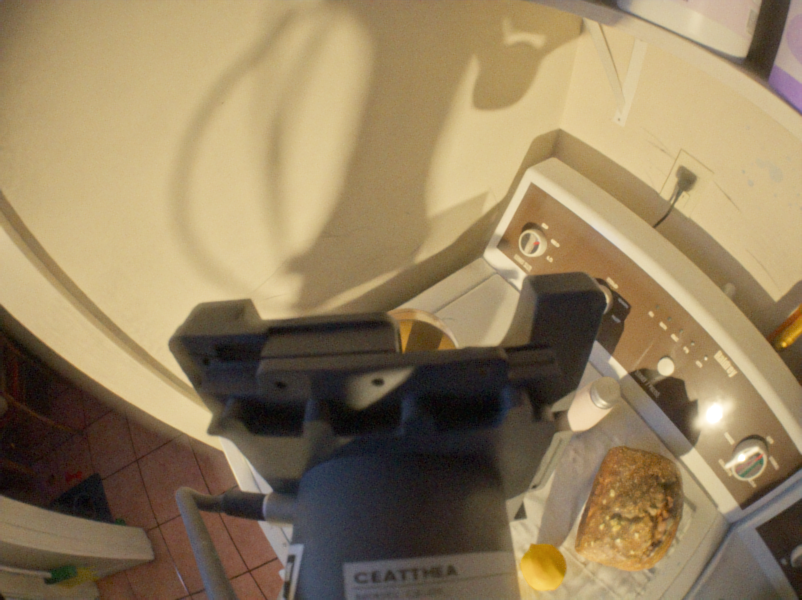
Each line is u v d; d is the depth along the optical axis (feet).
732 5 0.385
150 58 0.627
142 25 0.543
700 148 1.253
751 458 0.887
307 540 0.195
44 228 0.680
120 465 3.843
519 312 0.298
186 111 0.811
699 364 1.168
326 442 0.225
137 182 0.846
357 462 0.230
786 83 0.376
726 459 1.038
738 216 1.215
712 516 1.017
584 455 1.342
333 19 0.866
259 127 1.004
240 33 0.741
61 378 4.254
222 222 1.160
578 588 0.974
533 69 1.509
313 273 1.649
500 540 0.198
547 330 0.270
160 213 0.970
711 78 0.982
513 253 1.889
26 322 0.728
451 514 0.197
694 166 1.326
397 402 0.226
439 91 1.320
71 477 3.477
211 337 0.244
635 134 1.573
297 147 1.147
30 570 1.275
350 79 1.069
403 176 1.563
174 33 0.621
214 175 1.019
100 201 0.789
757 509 0.880
